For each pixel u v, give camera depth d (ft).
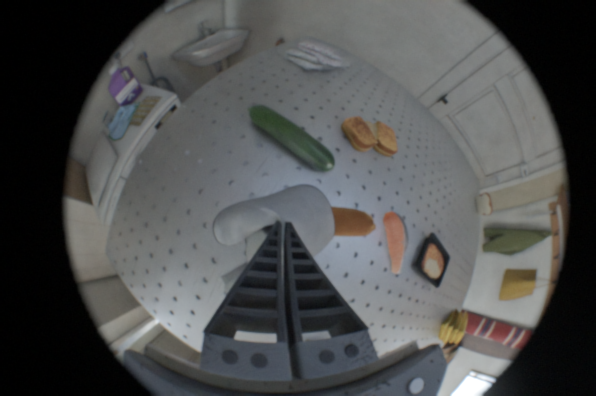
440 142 1.713
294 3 0.920
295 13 1.164
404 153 1.340
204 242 0.749
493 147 1.521
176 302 0.583
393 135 1.192
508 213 1.984
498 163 1.637
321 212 0.567
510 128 0.863
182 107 0.816
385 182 1.188
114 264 0.373
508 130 0.936
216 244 0.770
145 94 0.759
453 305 1.267
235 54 2.350
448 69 1.098
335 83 1.297
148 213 0.634
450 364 1.143
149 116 0.802
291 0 0.845
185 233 0.718
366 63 1.657
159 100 0.855
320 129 1.109
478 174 2.329
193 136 0.825
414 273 1.116
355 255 1.027
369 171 1.183
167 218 0.688
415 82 1.743
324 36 1.607
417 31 0.816
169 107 0.986
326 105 1.184
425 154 1.486
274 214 0.306
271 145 0.978
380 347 0.894
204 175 0.817
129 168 0.786
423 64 1.329
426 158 1.462
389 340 0.929
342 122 1.187
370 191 1.121
